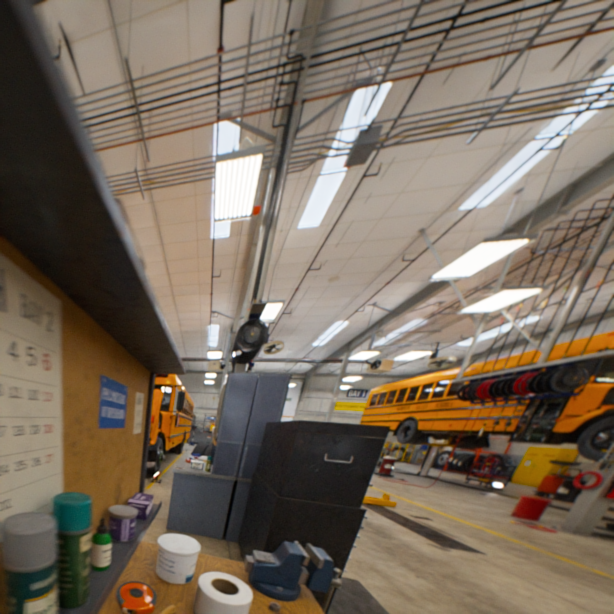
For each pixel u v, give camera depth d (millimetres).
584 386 5792
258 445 2852
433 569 2947
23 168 196
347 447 1576
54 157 186
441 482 9781
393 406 11961
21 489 366
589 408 5872
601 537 4607
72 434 482
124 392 720
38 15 130
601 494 4434
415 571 2869
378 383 19202
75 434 493
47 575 312
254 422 2807
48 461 419
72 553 407
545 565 3282
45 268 329
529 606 2386
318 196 6437
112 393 636
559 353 6415
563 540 4287
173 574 903
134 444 911
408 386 11244
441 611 2216
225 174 3996
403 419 11185
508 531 4534
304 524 1749
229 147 5563
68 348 424
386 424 12248
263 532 1965
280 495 1762
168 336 559
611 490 4331
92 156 192
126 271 322
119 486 819
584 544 4174
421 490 7804
